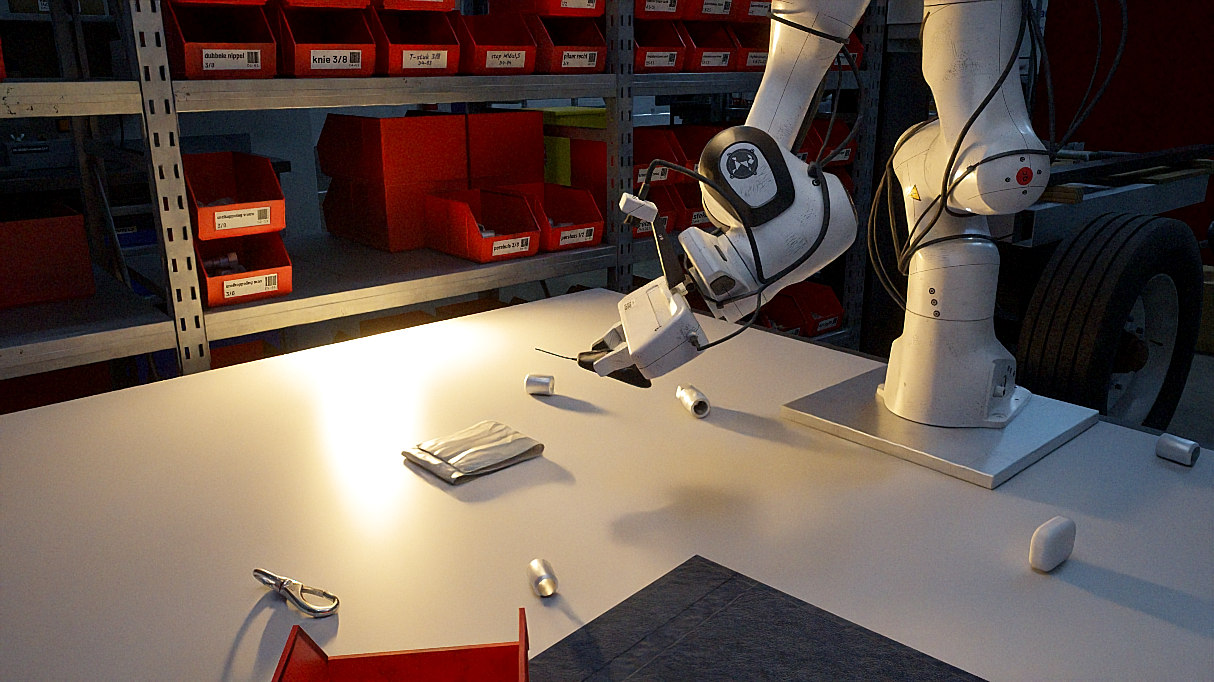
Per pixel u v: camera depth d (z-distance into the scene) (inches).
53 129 116.86
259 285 62.81
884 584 33.83
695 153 92.97
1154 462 44.01
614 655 29.58
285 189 137.79
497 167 83.84
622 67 79.41
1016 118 41.49
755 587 33.38
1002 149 40.60
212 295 60.93
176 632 31.16
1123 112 185.20
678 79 82.27
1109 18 183.09
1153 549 36.17
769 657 29.45
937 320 45.88
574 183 89.06
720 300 36.82
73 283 63.49
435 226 78.81
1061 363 93.08
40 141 111.82
